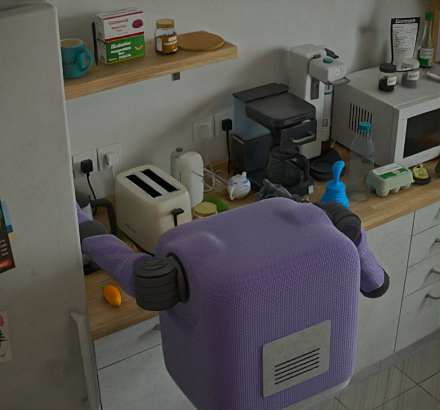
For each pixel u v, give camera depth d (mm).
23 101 1679
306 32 2941
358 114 3012
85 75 2339
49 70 1682
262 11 2787
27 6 1629
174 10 2588
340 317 1917
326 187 2743
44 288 1920
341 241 1880
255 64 2873
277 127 2657
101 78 2317
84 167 2617
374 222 2715
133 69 2373
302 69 2820
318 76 2759
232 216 1996
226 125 2875
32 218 1817
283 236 1896
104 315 2274
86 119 2583
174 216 2469
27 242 1837
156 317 2391
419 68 3156
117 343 2348
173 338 1987
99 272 2453
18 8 1619
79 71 2314
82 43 2292
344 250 1865
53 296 1946
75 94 2289
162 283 1808
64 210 1857
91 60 2290
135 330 2366
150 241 2490
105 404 2430
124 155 2727
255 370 1843
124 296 2350
